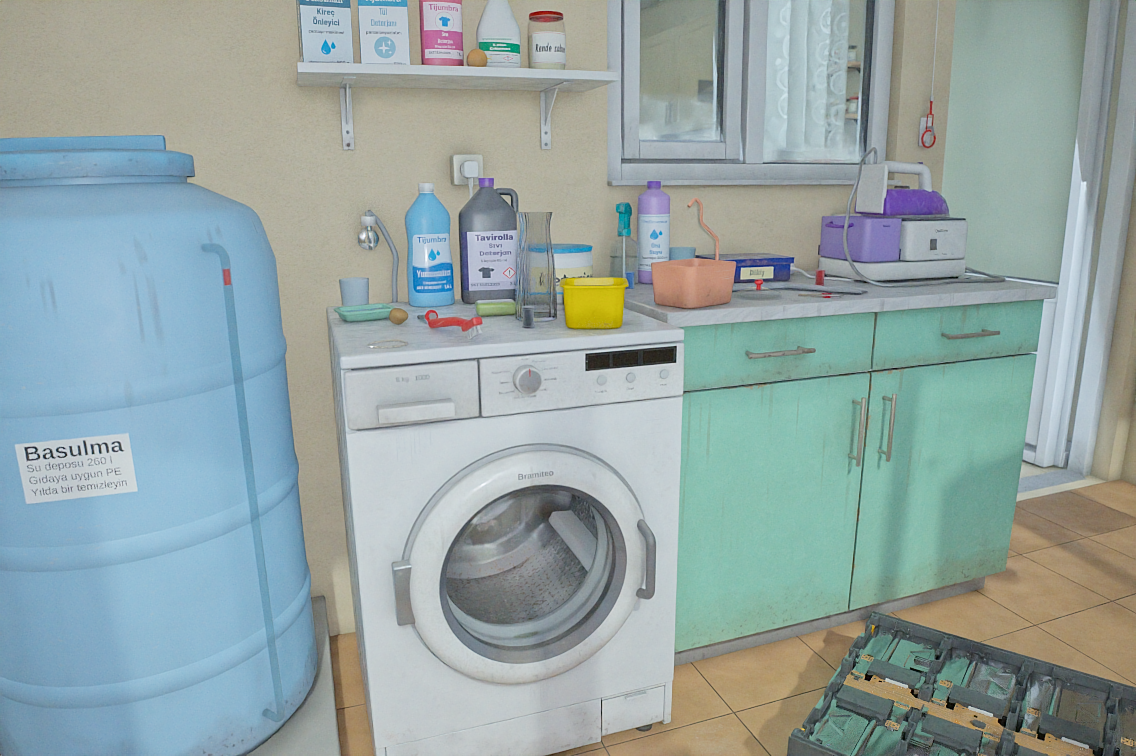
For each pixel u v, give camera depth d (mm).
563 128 1814
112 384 1061
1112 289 2668
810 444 1677
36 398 1025
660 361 1341
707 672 1743
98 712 1151
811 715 1376
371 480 1223
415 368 1203
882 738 1324
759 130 2029
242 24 1544
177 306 1104
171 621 1169
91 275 1025
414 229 1588
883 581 1848
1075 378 2842
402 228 1744
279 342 1343
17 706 1158
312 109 1625
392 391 1198
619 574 1381
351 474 1210
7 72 1425
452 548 1267
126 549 1109
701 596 1671
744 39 1985
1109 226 2653
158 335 1089
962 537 1908
